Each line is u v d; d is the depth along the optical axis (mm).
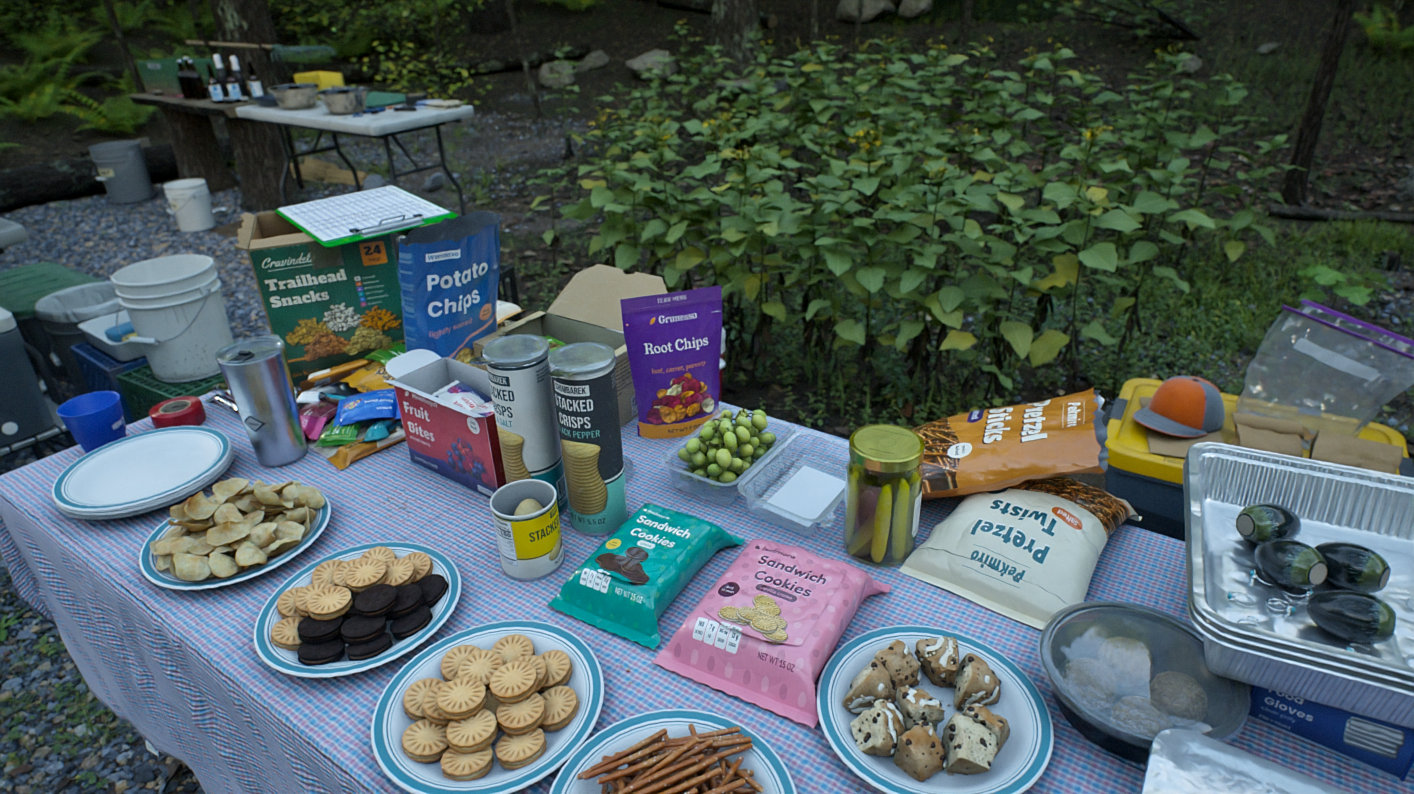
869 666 813
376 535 1082
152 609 970
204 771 1180
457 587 959
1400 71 7365
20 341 2127
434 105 4220
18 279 3396
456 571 985
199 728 1029
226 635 928
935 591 957
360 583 943
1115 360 2940
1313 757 750
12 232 2449
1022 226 2364
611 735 772
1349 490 888
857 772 730
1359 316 3339
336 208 1529
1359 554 793
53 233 5114
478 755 758
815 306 2613
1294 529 854
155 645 1014
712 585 978
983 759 726
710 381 1263
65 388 3197
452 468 1178
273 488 1097
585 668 846
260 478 1213
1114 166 2478
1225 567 853
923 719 760
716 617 856
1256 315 3477
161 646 977
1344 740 742
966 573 951
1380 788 721
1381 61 7082
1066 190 2530
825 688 812
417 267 1189
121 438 1292
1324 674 688
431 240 1236
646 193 3035
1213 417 2031
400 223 1407
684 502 1127
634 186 2836
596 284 1426
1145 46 8793
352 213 1493
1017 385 2790
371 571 960
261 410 1187
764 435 1168
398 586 961
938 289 3308
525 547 970
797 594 885
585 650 864
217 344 2584
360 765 773
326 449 1276
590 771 712
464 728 773
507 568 995
